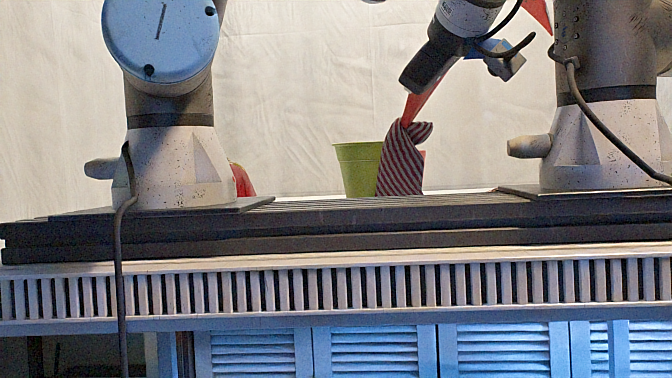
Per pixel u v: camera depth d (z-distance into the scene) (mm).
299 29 1544
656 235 529
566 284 496
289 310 518
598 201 532
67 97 1221
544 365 1636
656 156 543
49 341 2752
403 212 547
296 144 1558
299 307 516
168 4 469
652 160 541
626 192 515
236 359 1738
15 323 537
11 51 1049
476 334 1658
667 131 569
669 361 1604
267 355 1734
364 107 1537
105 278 533
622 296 496
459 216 542
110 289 531
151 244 568
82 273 530
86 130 1278
